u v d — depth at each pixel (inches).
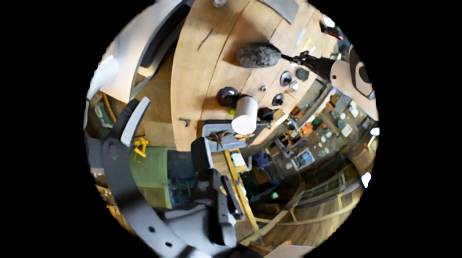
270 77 13.70
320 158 86.17
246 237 33.40
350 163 26.77
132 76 8.14
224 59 9.44
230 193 2.87
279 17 4.10
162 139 57.94
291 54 9.94
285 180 139.37
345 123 50.47
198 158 3.23
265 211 81.53
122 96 9.05
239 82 13.14
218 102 14.73
